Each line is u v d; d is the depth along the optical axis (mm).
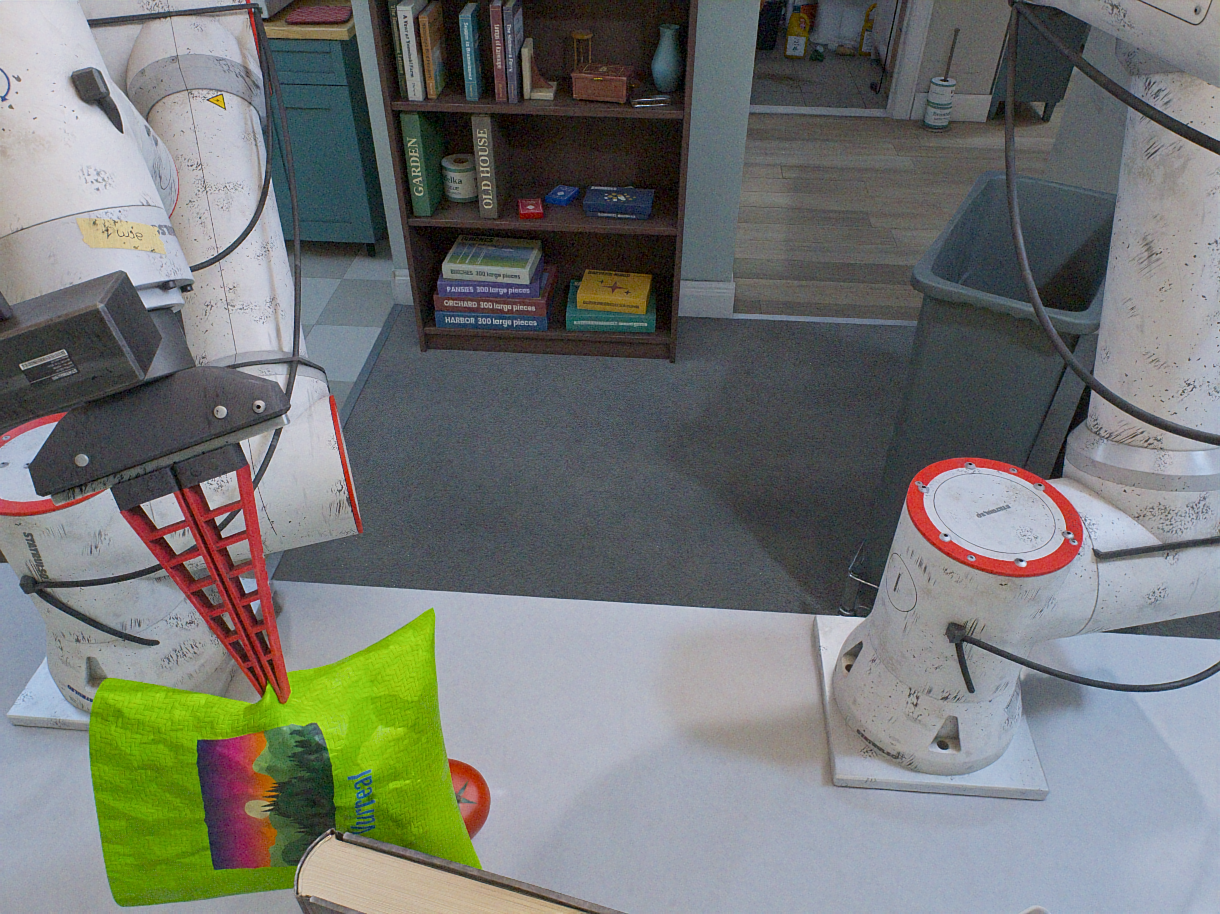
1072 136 3152
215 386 411
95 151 380
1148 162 566
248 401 414
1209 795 699
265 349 709
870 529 1745
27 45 365
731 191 2693
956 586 596
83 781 699
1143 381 602
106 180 381
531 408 2564
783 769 714
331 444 685
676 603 2009
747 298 3058
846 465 2383
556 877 646
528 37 2426
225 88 759
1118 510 624
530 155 2635
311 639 809
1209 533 613
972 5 4104
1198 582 626
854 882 645
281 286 741
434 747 506
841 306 3023
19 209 366
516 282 2636
